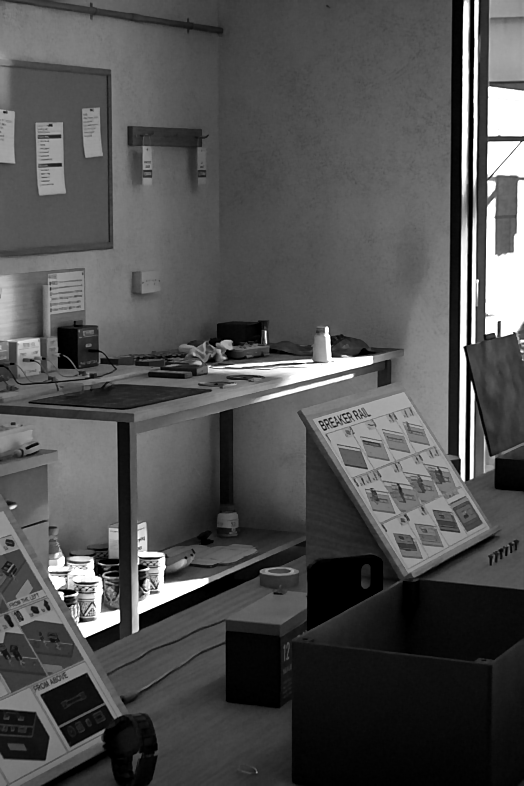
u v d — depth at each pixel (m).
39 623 1.832
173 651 2.199
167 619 2.357
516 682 1.688
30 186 5.179
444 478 2.850
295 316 6.190
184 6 5.975
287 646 1.976
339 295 6.110
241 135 6.205
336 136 6.052
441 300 5.953
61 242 5.344
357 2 5.967
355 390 6.122
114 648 2.213
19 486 4.374
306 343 6.183
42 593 1.864
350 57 5.999
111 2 5.553
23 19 5.123
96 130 5.490
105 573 5.156
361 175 6.028
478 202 6.033
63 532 5.456
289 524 6.286
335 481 2.609
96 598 4.978
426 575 2.612
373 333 6.071
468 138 5.915
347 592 1.956
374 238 6.032
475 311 6.080
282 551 6.310
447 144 5.885
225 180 6.250
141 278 5.738
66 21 5.327
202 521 6.277
